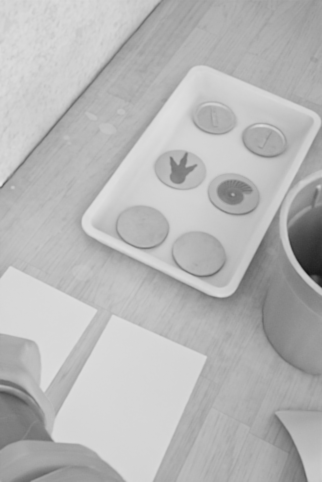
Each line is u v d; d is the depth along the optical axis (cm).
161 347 71.1
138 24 99.7
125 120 88.7
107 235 74.6
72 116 88.0
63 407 66.3
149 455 64.7
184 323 73.1
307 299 60.8
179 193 82.5
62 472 14.2
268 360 71.8
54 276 74.5
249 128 89.4
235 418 67.8
